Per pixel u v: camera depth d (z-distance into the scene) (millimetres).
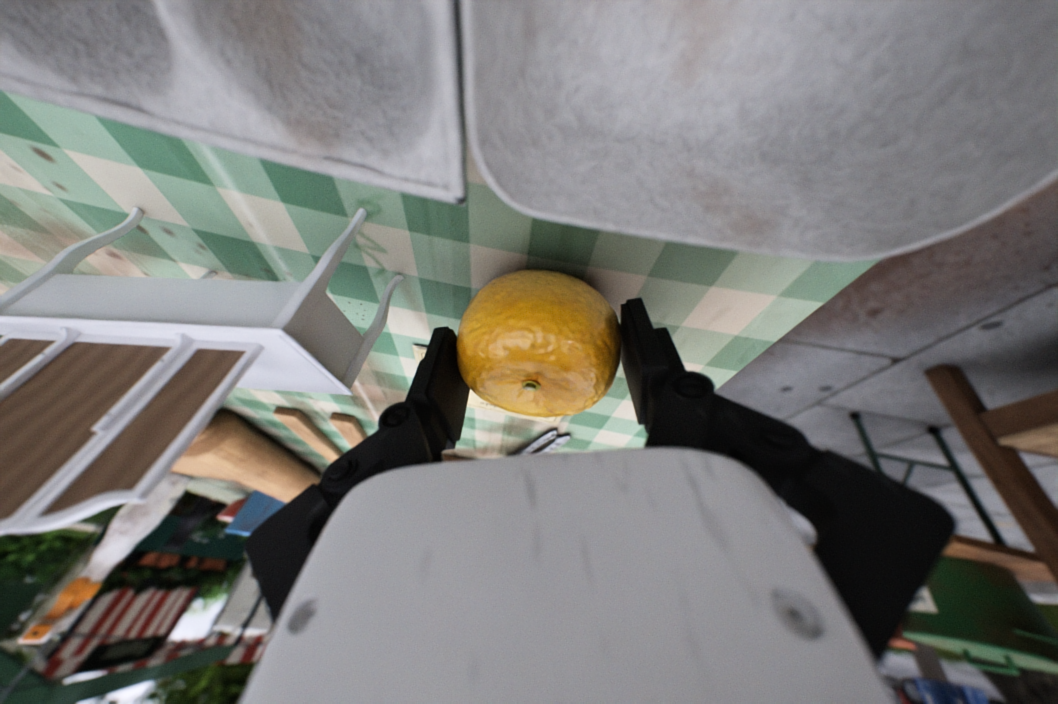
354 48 96
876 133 92
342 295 184
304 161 90
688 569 61
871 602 68
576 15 85
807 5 80
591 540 67
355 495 88
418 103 86
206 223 161
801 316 147
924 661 1477
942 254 877
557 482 78
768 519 66
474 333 123
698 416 92
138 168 145
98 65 92
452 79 71
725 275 136
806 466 88
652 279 142
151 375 106
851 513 78
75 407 106
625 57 89
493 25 70
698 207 90
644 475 76
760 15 82
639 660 54
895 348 1123
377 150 90
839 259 87
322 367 119
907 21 81
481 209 130
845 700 50
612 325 128
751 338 161
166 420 98
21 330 128
